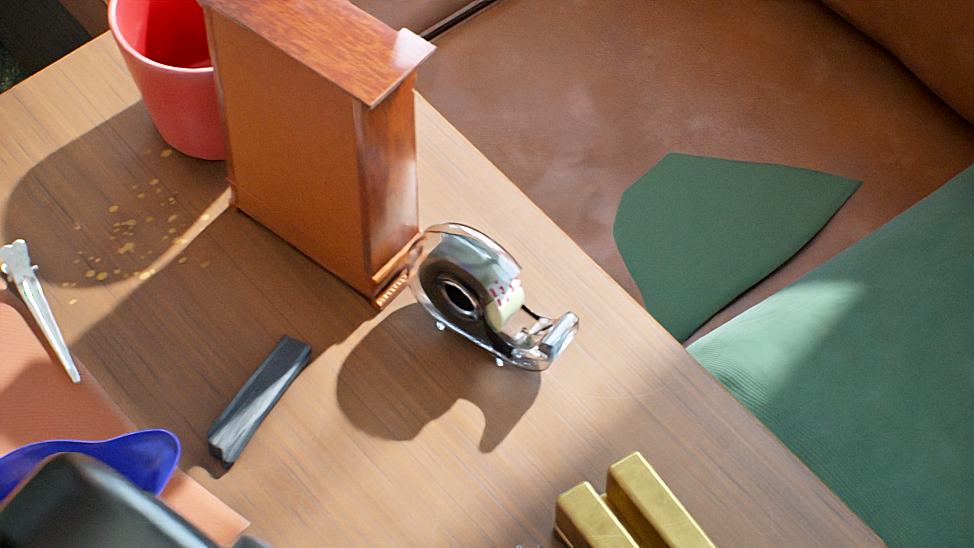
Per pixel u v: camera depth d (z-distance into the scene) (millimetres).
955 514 1253
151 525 367
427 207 1162
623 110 1583
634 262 1503
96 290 1127
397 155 1041
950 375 1295
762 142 1568
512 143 1564
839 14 1611
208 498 1053
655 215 1528
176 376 1096
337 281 1132
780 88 1595
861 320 1330
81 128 1193
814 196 1539
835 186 1545
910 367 1301
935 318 1322
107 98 1206
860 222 1529
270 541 1040
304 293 1128
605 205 1532
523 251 1146
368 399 1089
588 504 1014
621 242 1513
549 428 1081
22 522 378
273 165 1086
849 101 1589
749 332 1355
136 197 1164
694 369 1103
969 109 1536
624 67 1606
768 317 1360
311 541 1041
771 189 1543
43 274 1133
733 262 1503
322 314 1120
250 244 1146
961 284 1342
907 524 1260
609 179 1546
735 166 1556
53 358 1100
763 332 1351
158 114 1147
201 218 1156
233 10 1005
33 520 377
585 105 1585
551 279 1135
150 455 931
